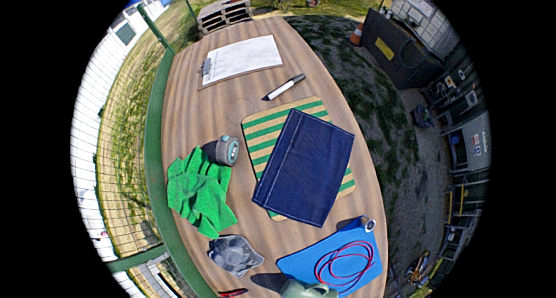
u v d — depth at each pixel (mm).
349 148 327
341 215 296
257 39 424
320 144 328
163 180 318
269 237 291
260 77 382
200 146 343
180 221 297
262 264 272
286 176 315
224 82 385
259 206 308
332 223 293
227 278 257
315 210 297
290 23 1629
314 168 317
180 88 395
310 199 302
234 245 260
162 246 449
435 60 595
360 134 337
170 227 263
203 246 282
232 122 354
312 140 331
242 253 259
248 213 305
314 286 194
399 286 366
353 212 296
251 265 257
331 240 279
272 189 310
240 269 245
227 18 1471
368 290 213
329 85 371
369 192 304
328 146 327
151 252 329
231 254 252
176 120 365
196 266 262
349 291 223
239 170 327
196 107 370
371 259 250
